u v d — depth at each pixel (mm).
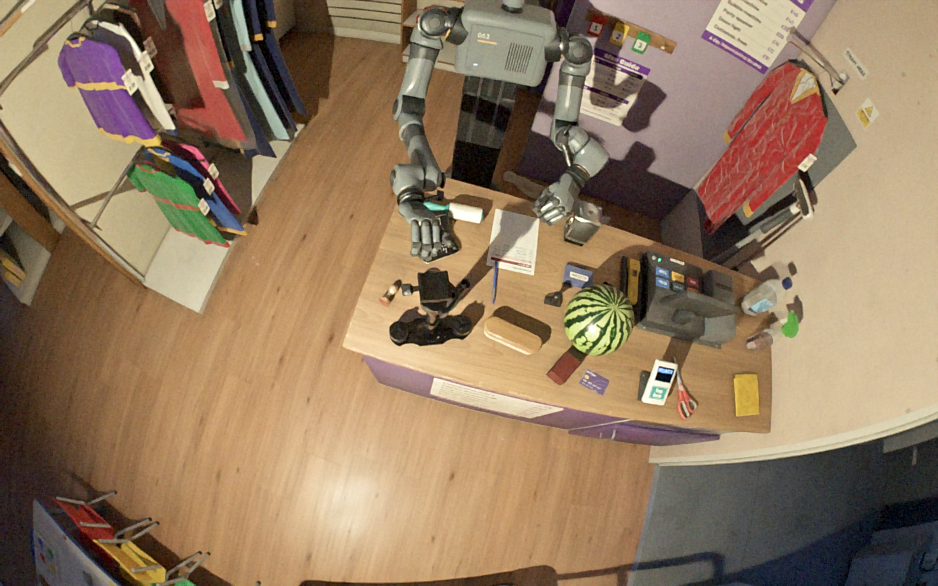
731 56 1323
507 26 956
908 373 482
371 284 1079
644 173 2182
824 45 937
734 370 1105
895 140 613
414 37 1000
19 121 584
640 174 2199
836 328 846
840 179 915
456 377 996
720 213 1647
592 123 1976
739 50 1276
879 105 672
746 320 1204
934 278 443
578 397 1011
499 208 1256
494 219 1232
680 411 1010
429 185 934
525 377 1020
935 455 1088
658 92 1663
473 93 1414
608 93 1771
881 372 594
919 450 1362
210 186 1511
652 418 1003
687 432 1283
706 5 1163
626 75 1642
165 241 1863
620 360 1075
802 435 848
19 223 1255
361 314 1036
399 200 877
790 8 960
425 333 1025
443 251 1140
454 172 1862
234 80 1452
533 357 1048
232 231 1844
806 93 972
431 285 758
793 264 1149
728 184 1609
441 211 1220
